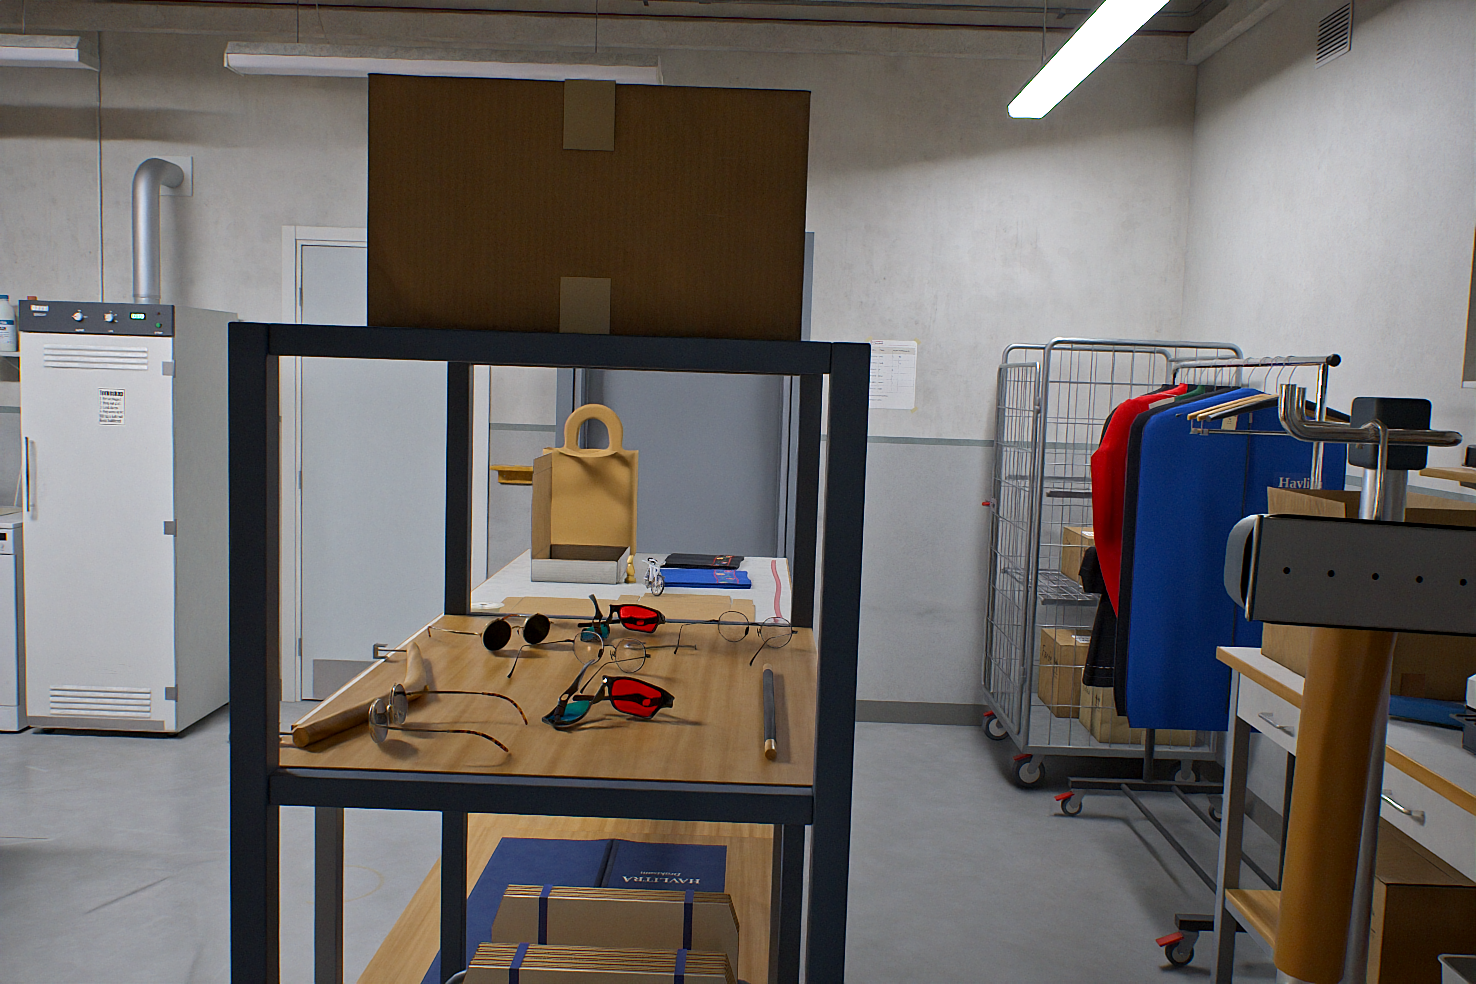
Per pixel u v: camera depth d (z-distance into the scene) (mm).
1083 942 3432
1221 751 4773
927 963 3276
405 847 3946
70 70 5366
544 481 3819
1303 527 598
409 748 1294
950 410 5448
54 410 4839
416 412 5486
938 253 5387
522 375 5460
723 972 1521
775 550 5630
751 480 5633
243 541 1168
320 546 5546
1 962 3113
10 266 5446
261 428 1158
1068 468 5465
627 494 4099
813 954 1197
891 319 5416
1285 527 598
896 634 5542
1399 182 3586
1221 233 4961
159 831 4009
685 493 5642
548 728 1383
